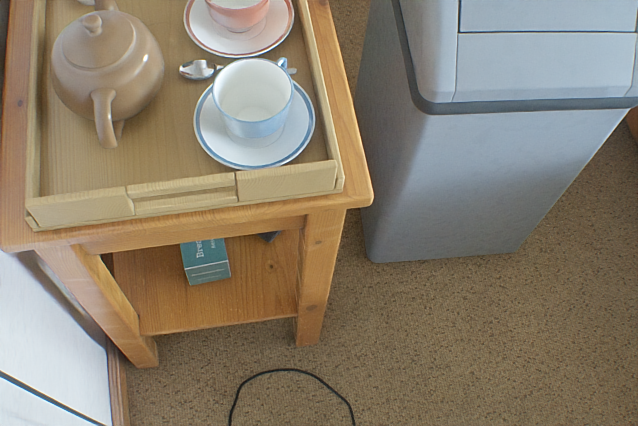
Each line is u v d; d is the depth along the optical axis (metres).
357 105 1.470
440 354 1.418
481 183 1.170
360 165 0.772
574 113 0.982
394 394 1.378
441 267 1.501
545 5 0.867
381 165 1.245
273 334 1.420
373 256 1.456
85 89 0.684
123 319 1.067
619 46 0.900
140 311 1.202
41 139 0.756
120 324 1.086
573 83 0.916
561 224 1.561
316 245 0.913
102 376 1.226
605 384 1.404
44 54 0.807
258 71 0.744
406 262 1.502
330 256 0.959
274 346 1.409
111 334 1.128
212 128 0.759
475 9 0.861
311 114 0.767
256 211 0.743
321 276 1.030
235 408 1.351
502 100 0.934
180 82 0.797
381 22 1.145
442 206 1.242
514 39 0.882
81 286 0.910
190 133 0.768
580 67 0.907
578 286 1.497
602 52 0.901
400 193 1.178
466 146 1.046
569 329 1.453
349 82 1.697
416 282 1.484
